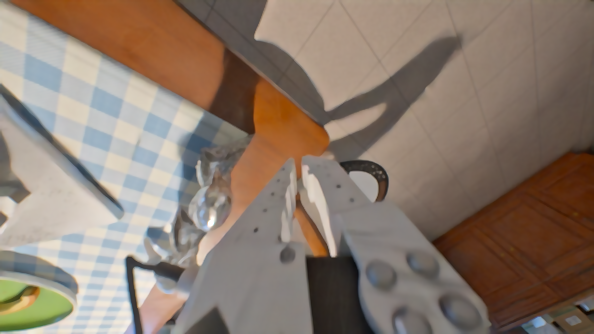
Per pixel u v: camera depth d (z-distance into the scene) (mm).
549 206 1742
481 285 1851
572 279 1497
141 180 202
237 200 249
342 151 1180
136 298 75
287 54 804
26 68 132
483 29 926
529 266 1679
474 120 1277
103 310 330
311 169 95
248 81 169
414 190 1601
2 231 171
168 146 187
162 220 240
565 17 983
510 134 1452
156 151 187
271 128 201
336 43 820
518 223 1832
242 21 707
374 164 1302
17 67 131
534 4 908
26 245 217
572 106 1423
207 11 669
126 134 172
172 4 131
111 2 123
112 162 184
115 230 233
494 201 2064
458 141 1365
